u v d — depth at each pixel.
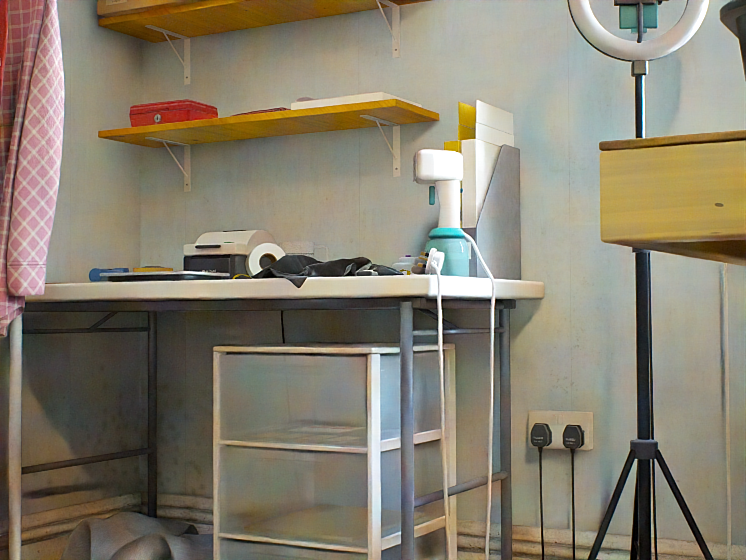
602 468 2.610
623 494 2.585
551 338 2.676
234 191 3.127
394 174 2.884
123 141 3.137
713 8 2.512
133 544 2.614
